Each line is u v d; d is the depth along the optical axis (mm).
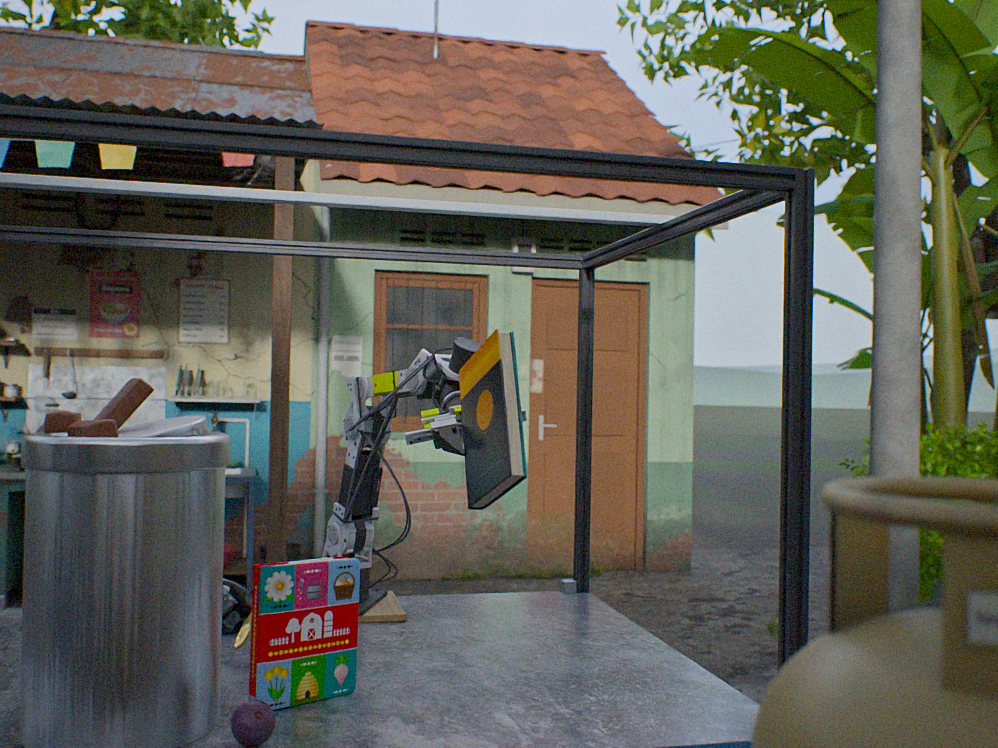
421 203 1670
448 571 6615
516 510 6735
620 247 1990
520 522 6741
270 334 6346
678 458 7039
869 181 8978
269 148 1152
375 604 1979
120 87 6549
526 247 6699
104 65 7146
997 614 462
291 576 1382
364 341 6495
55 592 1185
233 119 4019
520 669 1594
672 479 7021
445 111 7230
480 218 6696
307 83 7530
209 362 6251
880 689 492
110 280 6106
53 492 1190
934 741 457
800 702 524
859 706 491
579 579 2202
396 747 1239
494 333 1474
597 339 6968
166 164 5254
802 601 1308
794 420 1307
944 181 6993
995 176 6883
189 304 6211
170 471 1209
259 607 1353
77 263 6064
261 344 6331
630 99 8065
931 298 7488
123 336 6122
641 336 7042
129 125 1121
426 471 6584
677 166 1273
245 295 6310
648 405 6988
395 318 6633
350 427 1781
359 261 6491
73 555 1180
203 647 1261
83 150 4823
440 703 1415
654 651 1720
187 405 6212
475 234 6739
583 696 1460
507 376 1448
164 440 1206
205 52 8210
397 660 1633
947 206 6997
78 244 1983
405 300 6651
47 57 7180
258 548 6311
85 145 4819
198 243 2025
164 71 7237
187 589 1234
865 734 478
